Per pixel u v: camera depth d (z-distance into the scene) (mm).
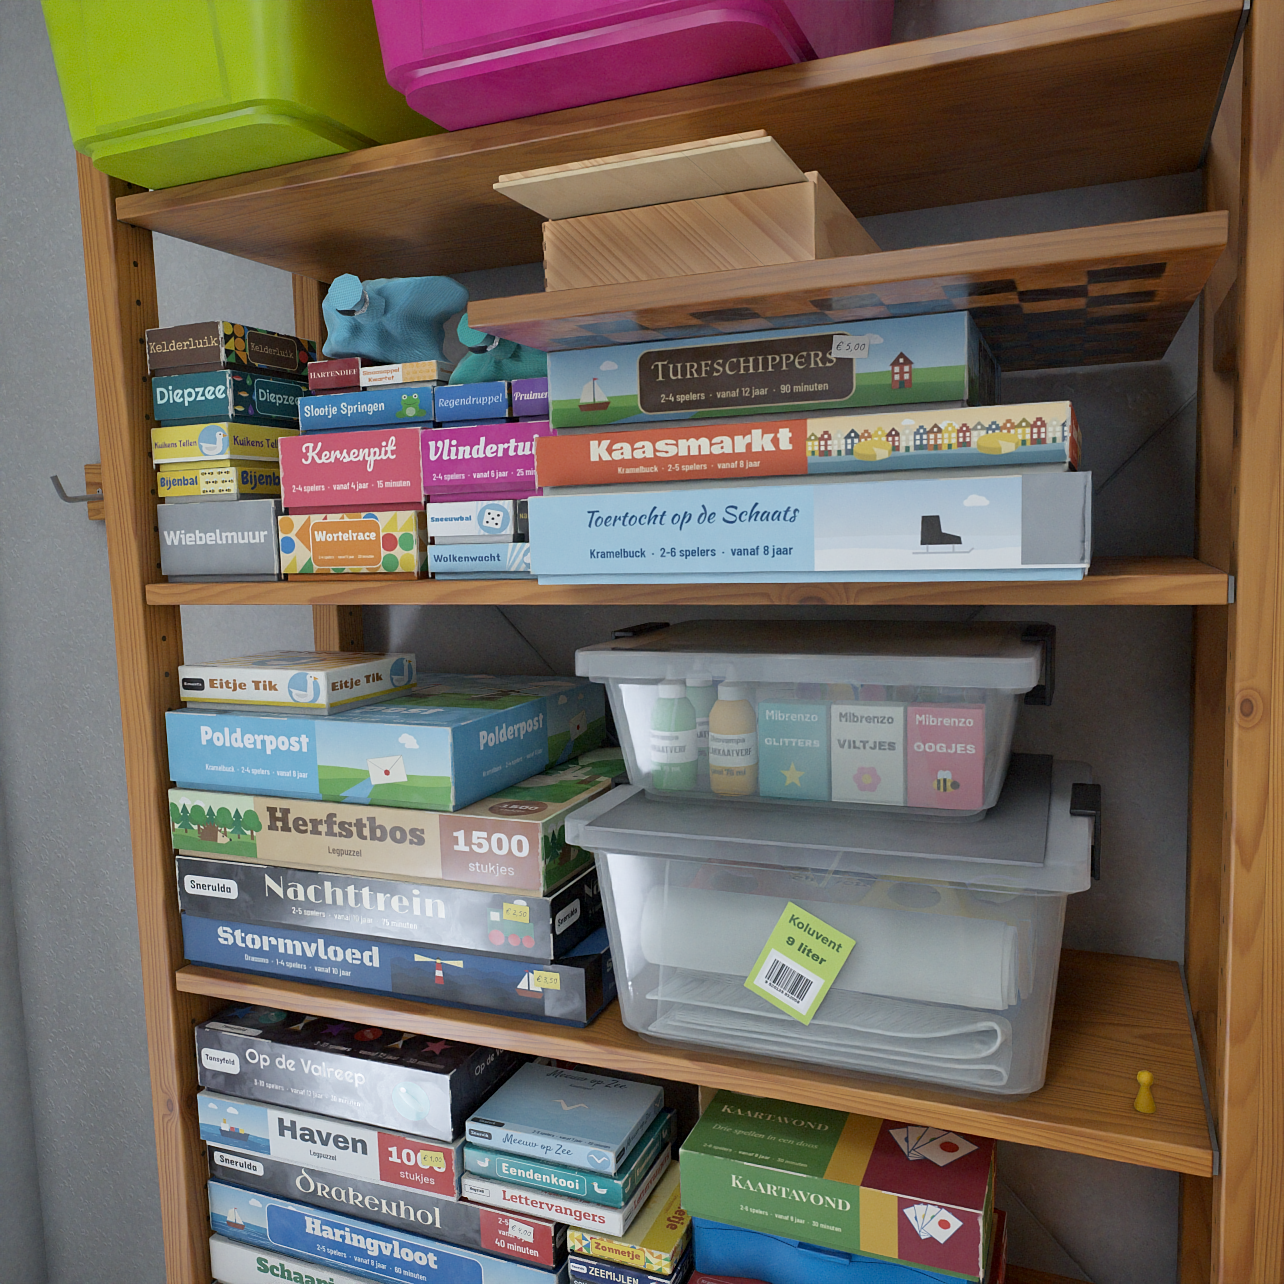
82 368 1355
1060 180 866
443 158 774
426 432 824
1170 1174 959
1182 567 690
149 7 745
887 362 649
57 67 793
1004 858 643
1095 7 605
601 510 690
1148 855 938
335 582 851
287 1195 971
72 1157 1522
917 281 550
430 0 666
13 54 1343
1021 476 590
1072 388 921
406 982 882
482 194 857
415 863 853
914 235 957
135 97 764
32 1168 1546
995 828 706
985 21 916
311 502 879
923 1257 741
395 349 900
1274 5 571
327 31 756
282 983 930
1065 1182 995
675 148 558
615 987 874
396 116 836
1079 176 857
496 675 1119
